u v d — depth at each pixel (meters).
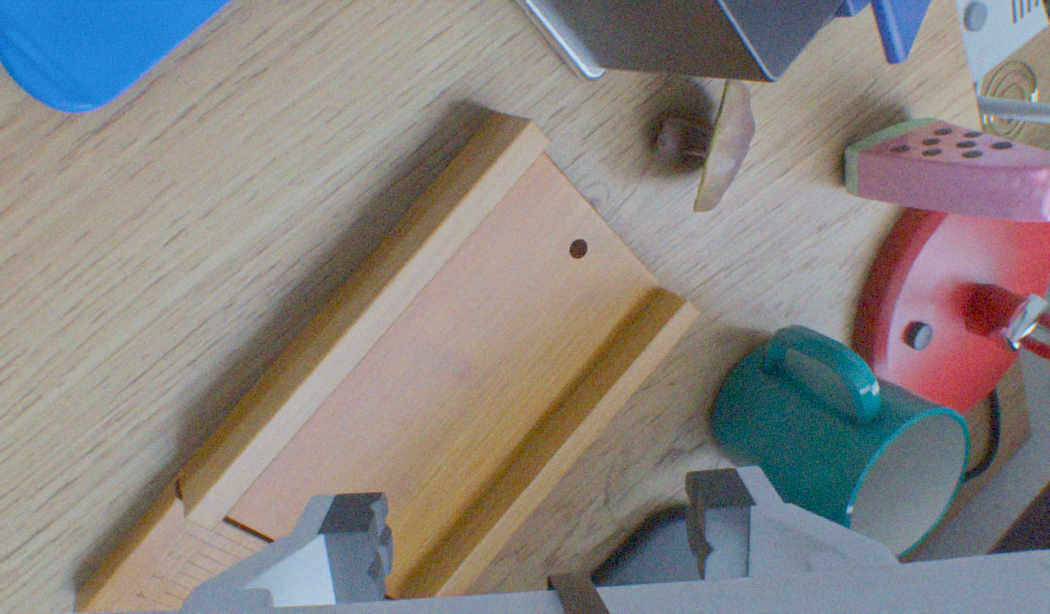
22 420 0.239
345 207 0.264
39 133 0.215
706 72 0.218
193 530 0.263
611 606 0.095
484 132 0.270
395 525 0.301
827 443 0.318
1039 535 0.347
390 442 0.287
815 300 0.393
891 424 0.305
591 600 0.094
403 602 0.100
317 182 0.257
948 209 0.324
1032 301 0.403
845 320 0.409
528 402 0.311
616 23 0.231
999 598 0.091
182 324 0.253
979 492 0.554
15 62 0.199
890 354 0.409
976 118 0.403
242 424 0.256
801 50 0.198
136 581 0.260
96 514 0.261
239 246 0.253
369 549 0.134
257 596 0.114
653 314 0.317
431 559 0.316
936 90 0.381
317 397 0.249
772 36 0.193
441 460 0.301
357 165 0.261
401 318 0.271
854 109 0.359
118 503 0.263
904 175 0.335
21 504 0.248
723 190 0.287
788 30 0.194
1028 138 0.594
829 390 0.335
